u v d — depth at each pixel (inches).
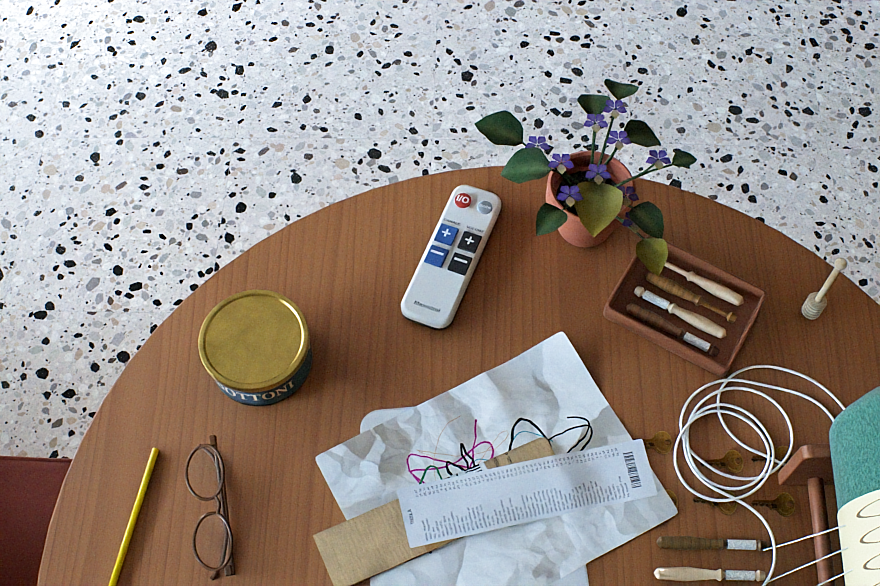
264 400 40.55
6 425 71.82
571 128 83.53
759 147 82.65
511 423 40.44
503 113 42.25
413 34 88.26
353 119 84.06
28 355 74.38
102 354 74.42
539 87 85.50
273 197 80.61
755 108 84.50
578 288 43.38
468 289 43.38
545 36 88.09
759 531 38.49
